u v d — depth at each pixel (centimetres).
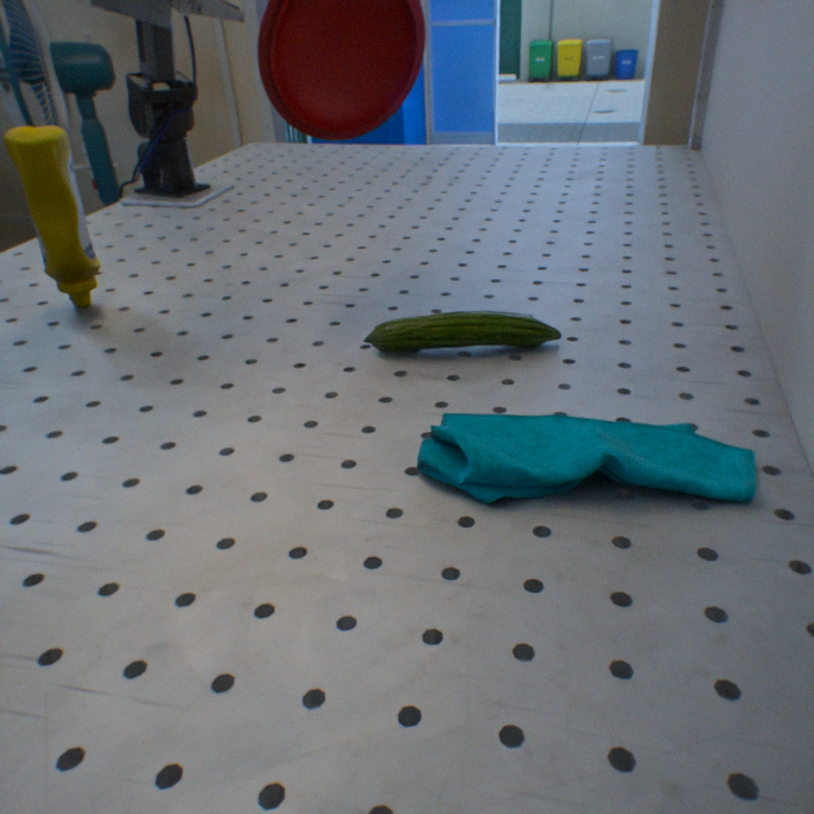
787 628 42.5
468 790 34.8
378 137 502.2
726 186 108.6
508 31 849.4
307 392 68.2
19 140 76.1
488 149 158.4
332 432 62.0
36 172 77.3
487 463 52.4
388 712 38.5
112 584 47.7
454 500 53.3
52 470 58.9
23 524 53.2
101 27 216.9
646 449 57.1
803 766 35.6
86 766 36.9
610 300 84.4
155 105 122.8
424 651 41.7
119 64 220.7
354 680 40.2
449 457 55.3
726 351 72.2
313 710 38.8
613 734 37.0
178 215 121.7
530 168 141.8
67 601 46.4
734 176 102.3
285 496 54.6
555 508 52.1
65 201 80.1
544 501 52.9
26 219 252.4
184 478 57.1
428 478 55.8
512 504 52.7
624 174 134.3
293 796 35.0
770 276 73.8
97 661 42.3
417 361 72.9
